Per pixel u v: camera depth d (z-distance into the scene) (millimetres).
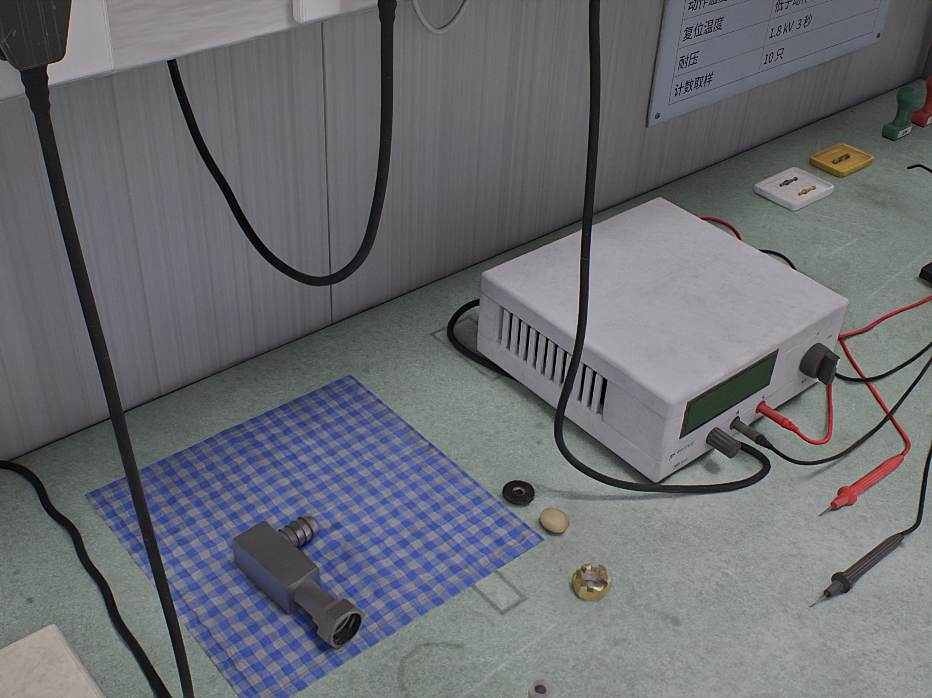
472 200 1099
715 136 1326
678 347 874
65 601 767
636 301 923
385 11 546
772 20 1274
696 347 875
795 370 937
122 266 869
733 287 946
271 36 853
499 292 938
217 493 856
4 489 851
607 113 1170
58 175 472
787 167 1335
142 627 753
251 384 965
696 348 874
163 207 867
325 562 805
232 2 518
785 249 1183
